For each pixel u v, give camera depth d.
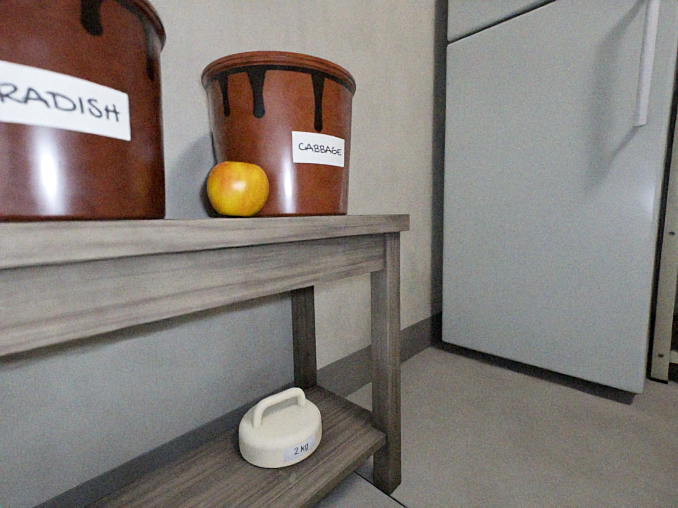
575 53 0.891
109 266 0.289
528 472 0.677
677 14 0.767
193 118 0.605
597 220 0.893
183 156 0.596
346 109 0.512
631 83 0.825
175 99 0.581
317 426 0.579
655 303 1.306
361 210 0.959
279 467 0.535
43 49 0.262
